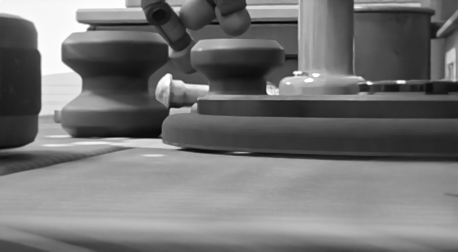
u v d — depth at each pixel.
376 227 0.132
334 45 0.389
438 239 0.129
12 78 0.251
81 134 0.385
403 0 1.420
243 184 0.194
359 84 0.342
